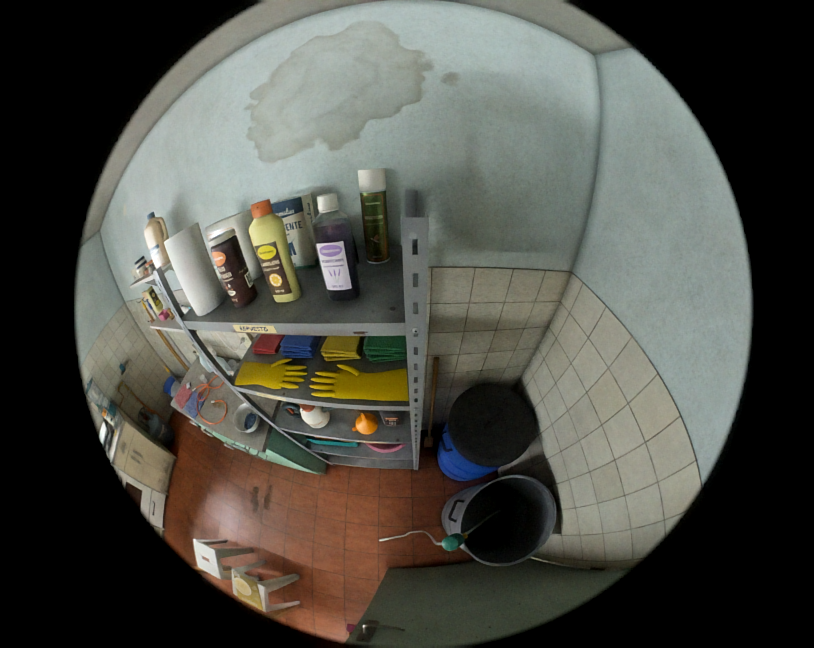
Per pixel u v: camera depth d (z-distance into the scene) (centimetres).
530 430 82.1
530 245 62.7
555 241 61.2
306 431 75.9
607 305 49.7
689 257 15.9
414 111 38.5
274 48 16.0
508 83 30.4
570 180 47.0
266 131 36.1
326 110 36.0
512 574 32.3
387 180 50.7
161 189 32.4
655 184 21.0
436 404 127.1
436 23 17.8
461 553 71.4
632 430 30.2
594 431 47.0
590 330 58.1
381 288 42.6
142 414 61.4
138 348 82.1
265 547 52.9
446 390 115.8
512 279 70.7
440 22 17.5
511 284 72.0
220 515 57.5
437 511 102.2
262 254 31.8
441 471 129.0
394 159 47.1
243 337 82.4
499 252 64.7
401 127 41.4
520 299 76.3
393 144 44.4
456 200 54.6
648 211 26.9
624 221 37.4
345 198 53.2
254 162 41.5
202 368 95.4
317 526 84.1
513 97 33.2
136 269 38.0
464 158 46.8
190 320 33.8
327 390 56.1
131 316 74.4
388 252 52.3
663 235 23.6
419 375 43.2
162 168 26.7
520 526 61.3
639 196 28.5
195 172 36.0
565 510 43.5
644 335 33.3
